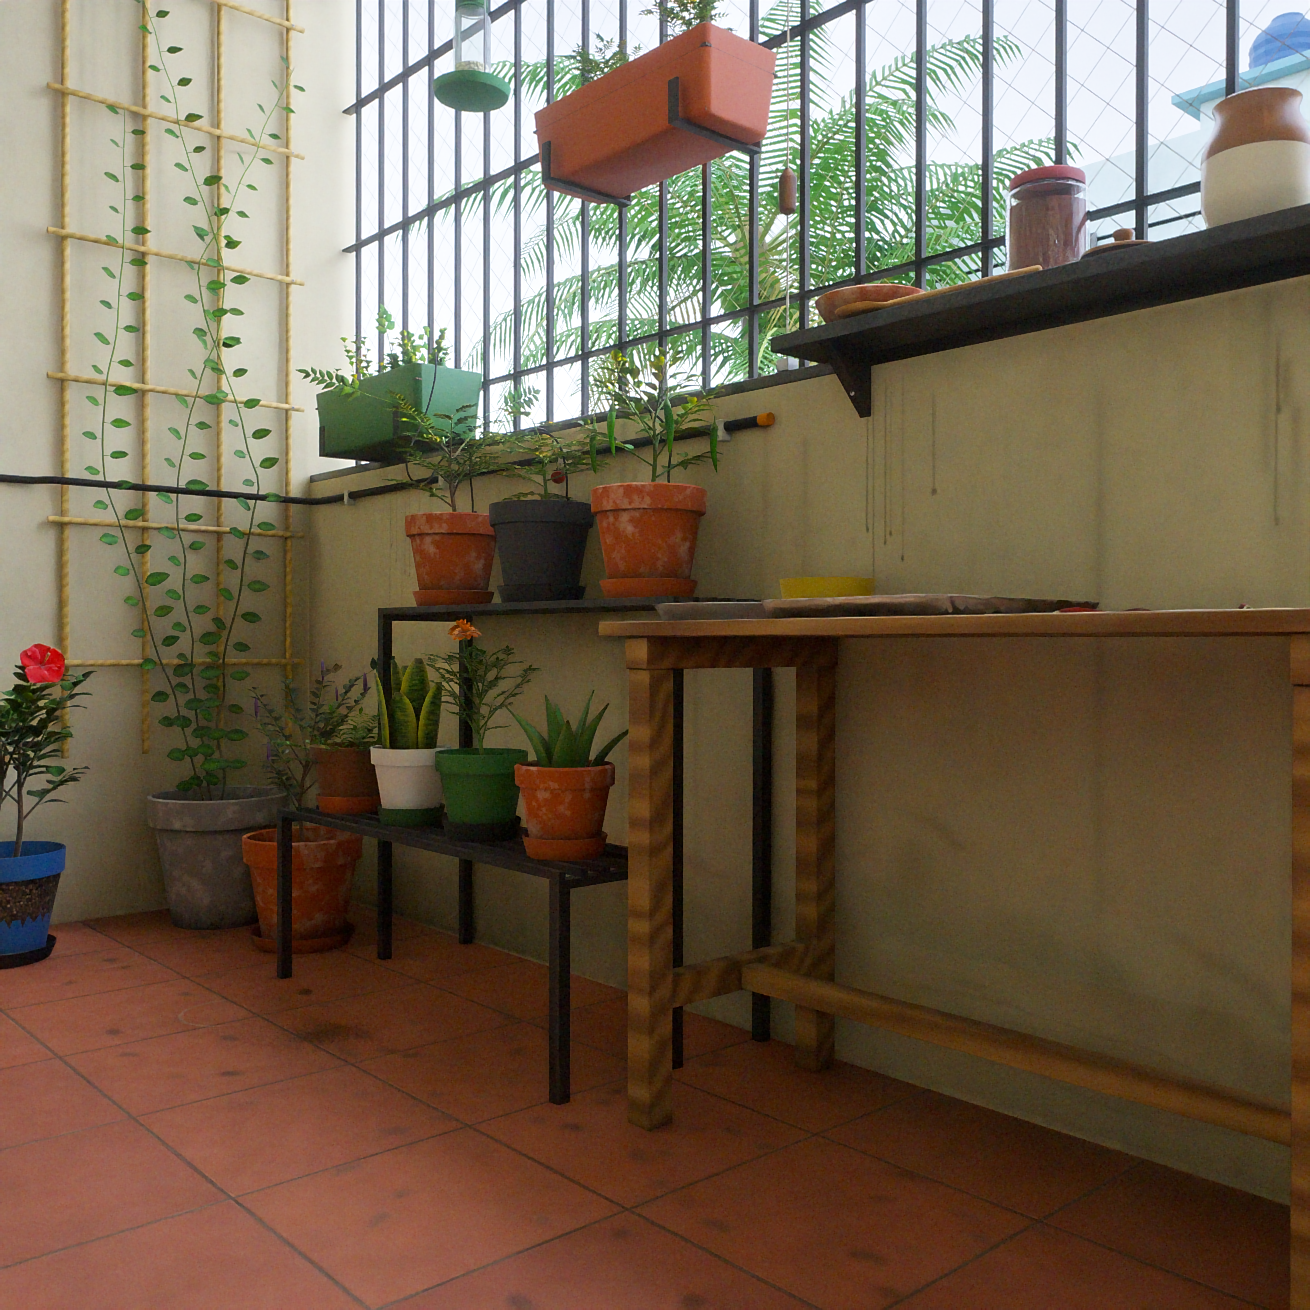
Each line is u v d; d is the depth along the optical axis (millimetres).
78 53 2634
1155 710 1418
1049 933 1518
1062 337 1504
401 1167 1400
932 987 1646
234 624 2867
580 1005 2030
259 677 2908
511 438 1997
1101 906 1467
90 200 2651
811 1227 1258
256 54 2896
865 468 1729
